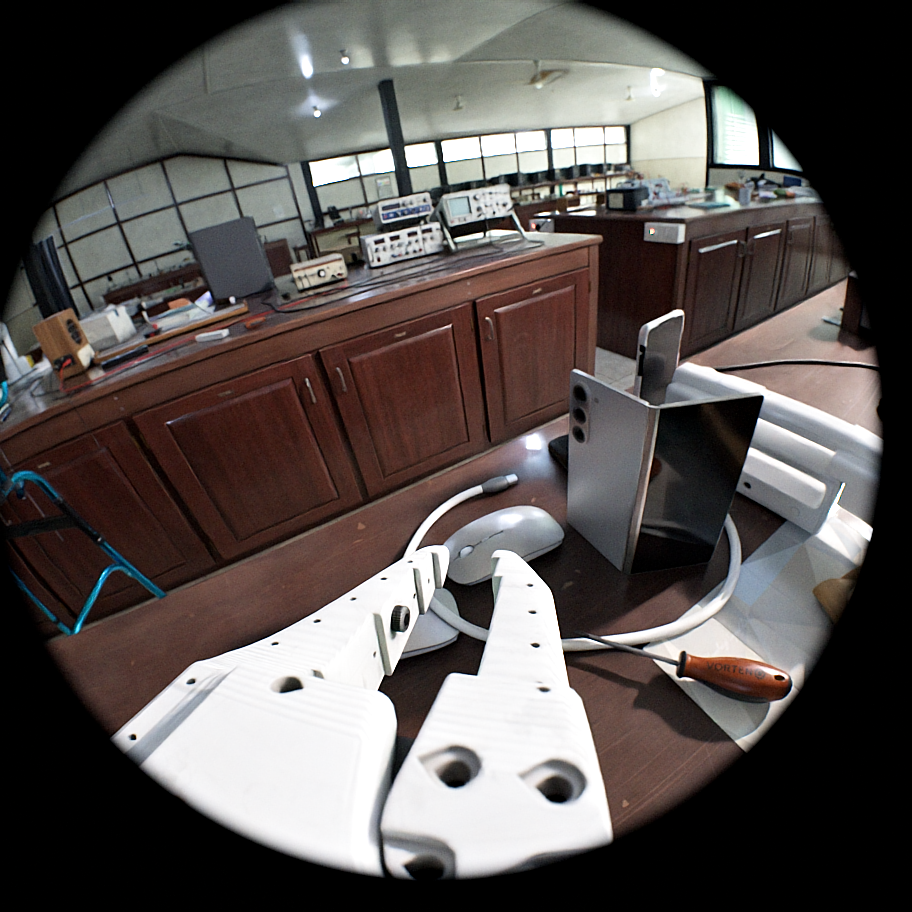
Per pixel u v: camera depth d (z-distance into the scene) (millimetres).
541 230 2750
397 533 393
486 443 1889
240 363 1243
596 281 1753
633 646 259
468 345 1583
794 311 685
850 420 399
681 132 9513
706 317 2243
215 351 1177
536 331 1706
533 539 330
